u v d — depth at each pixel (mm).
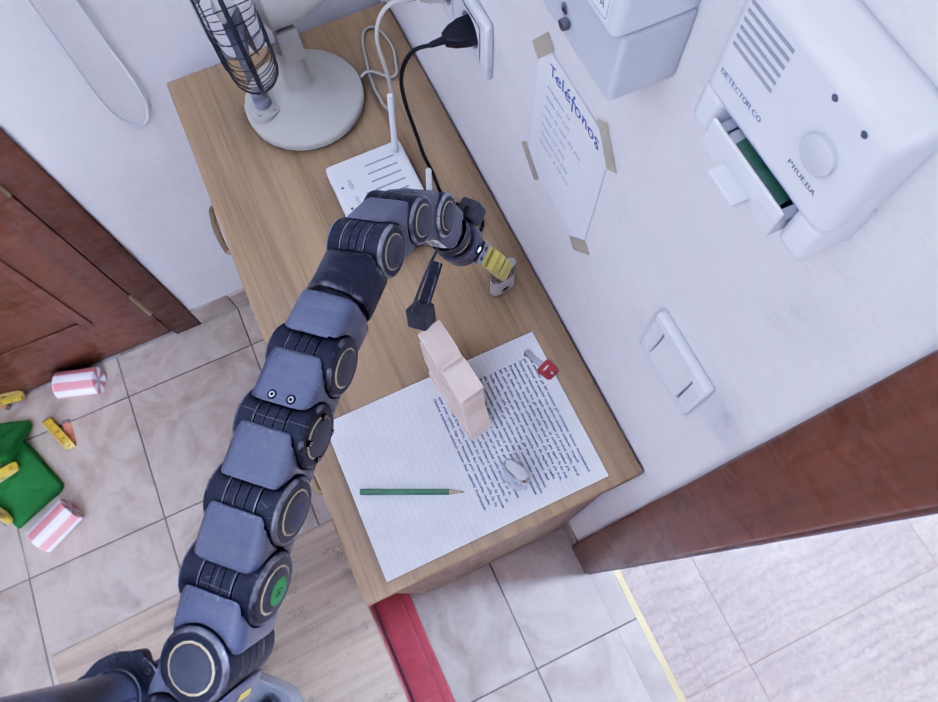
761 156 351
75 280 1504
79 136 1176
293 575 922
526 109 741
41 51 1015
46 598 1646
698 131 455
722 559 1636
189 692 481
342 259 557
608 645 1580
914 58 286
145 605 1635
